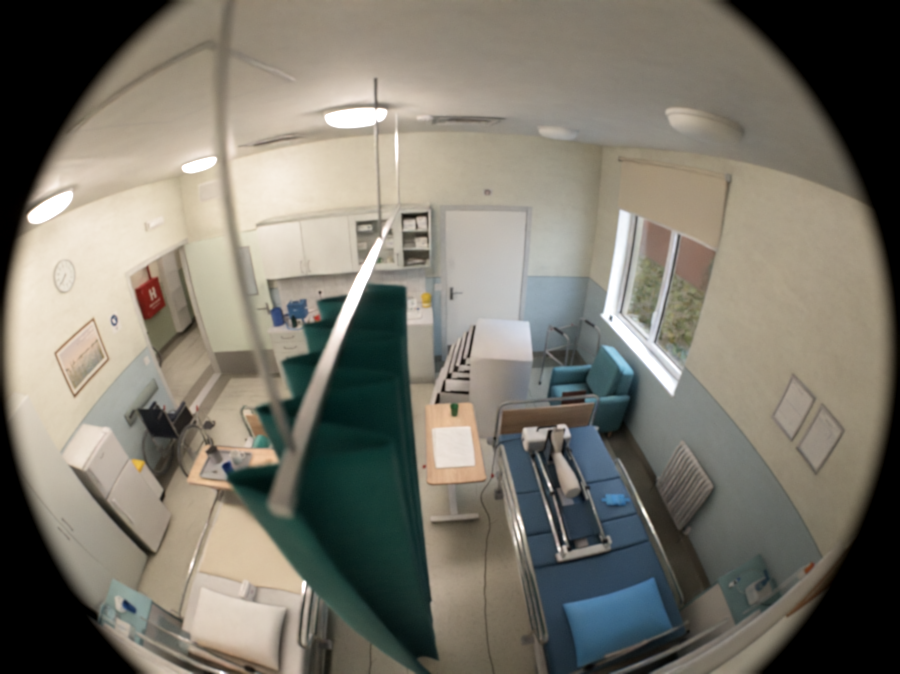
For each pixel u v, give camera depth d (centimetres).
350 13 40.2
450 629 191.6
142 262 272.4
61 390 152.5
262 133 180.9
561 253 421.1
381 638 70.4
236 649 106.8
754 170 142.9
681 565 210.7
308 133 236.5
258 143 220.2
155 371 303.6
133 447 248.7
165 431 265.0
